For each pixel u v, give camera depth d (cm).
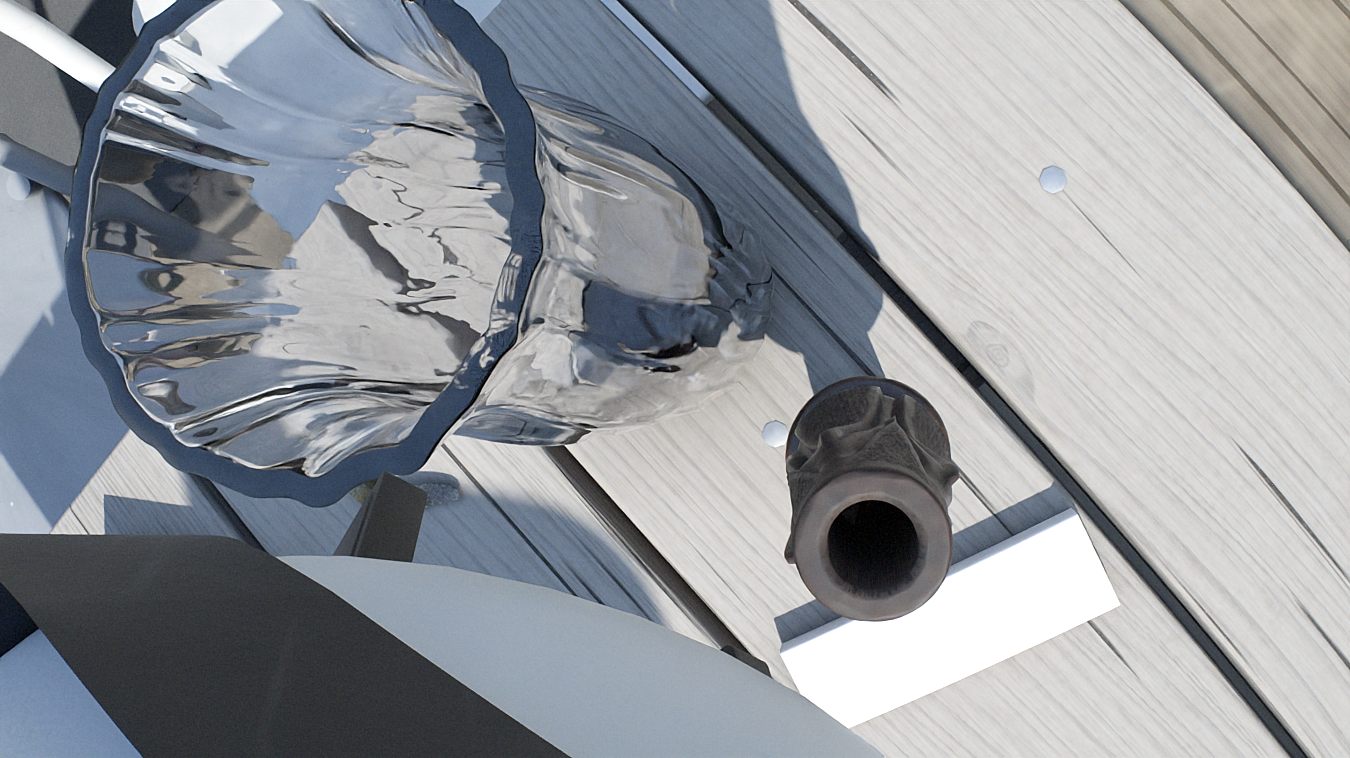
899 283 29.5
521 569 32.5
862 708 29.3
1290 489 26.8
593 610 5.1
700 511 30.9
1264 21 89.4
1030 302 28.2
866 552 17.2
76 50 59.4
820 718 5.3
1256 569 27.2
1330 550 26.6
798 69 29.2
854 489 14.5
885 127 28.8
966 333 28.7
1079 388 28.1
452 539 32.9
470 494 32.7
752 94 29.6
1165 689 28.0
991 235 28.3
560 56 30.9
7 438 72.5
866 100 28.9
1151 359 27.5
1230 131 26.5
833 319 29.6
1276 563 27.0
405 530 7.3
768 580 30.6
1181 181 26.9
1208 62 91.1
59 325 70.4
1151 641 28.0
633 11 30.8
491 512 32.5
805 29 29.1
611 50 30.5
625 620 5.2
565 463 32.5
